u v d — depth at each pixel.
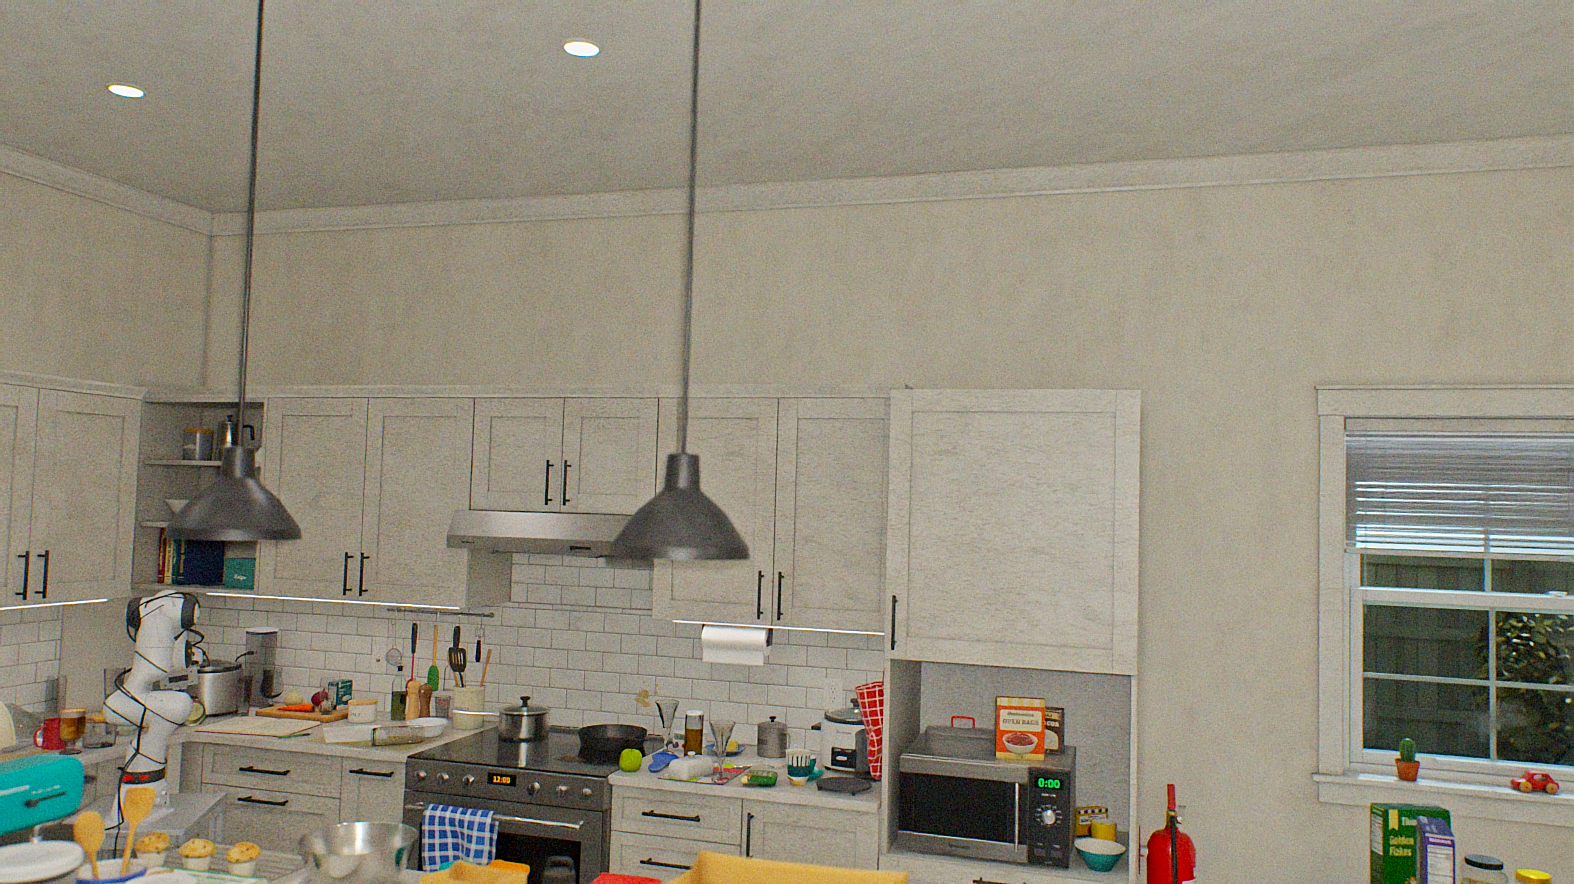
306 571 4.544
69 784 2.339
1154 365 3.966
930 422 3.572
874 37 2.989
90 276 4.585
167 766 4.224
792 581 3.956
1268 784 3.789
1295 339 3.841
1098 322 4.029
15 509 3.940
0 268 4.228
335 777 4.116
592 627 4.519
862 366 4.268
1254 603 3.832
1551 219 3.646
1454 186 3.730
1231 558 3.860
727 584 4.032
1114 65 3.132
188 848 2.648
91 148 4.189
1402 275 3.759
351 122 3.799
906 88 3.342
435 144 4.006
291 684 4.910
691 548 1.982
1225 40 2.952
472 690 4.462
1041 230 4.104
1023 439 3.487
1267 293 3.874
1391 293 3.765
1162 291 3.972
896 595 3.565
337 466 4.530
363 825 2.743
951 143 3.828
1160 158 3.929
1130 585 3.366
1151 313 3.979
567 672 4.539
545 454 4.259
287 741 4.162
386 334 4.880
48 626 4.422
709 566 4.055
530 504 4.266
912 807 3.560
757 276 4.408
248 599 4.999
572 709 4.526
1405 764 3.661
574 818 3.773
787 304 4.367
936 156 3.973
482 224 4.774
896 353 4.233
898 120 3.617
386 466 4.465
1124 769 3.903
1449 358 3.706
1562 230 3.635
